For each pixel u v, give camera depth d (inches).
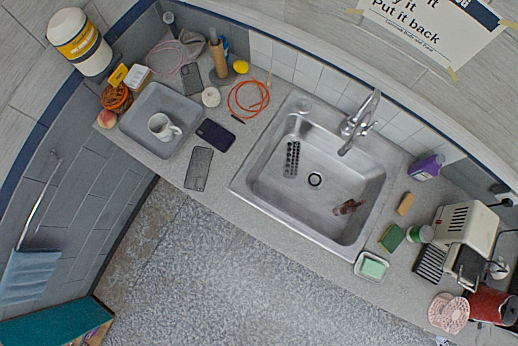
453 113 24.22
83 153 38.97
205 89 36.65
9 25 16.54
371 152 36.31
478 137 24.25
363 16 21.07
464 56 17.45
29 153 27.82
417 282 31.96
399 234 32.42
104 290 64.41
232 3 28.40
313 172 42.60
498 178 26.92
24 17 17.67
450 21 15.62
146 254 67.19
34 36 20.33
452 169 32.89
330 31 25.29
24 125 25.10
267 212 34.35
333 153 41.90
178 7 34.88
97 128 37.51
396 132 34.03
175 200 70.73
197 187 35.29
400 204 33.66
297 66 34.04
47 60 23.78
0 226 26.48
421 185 35.24
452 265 24.47
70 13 19.85
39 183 31.87
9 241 29.03
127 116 37.09
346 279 32.36
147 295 64.49
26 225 29.19
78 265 51.81
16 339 29.31
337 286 65.25
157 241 68.08
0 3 14.19
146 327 62.25
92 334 56.81
